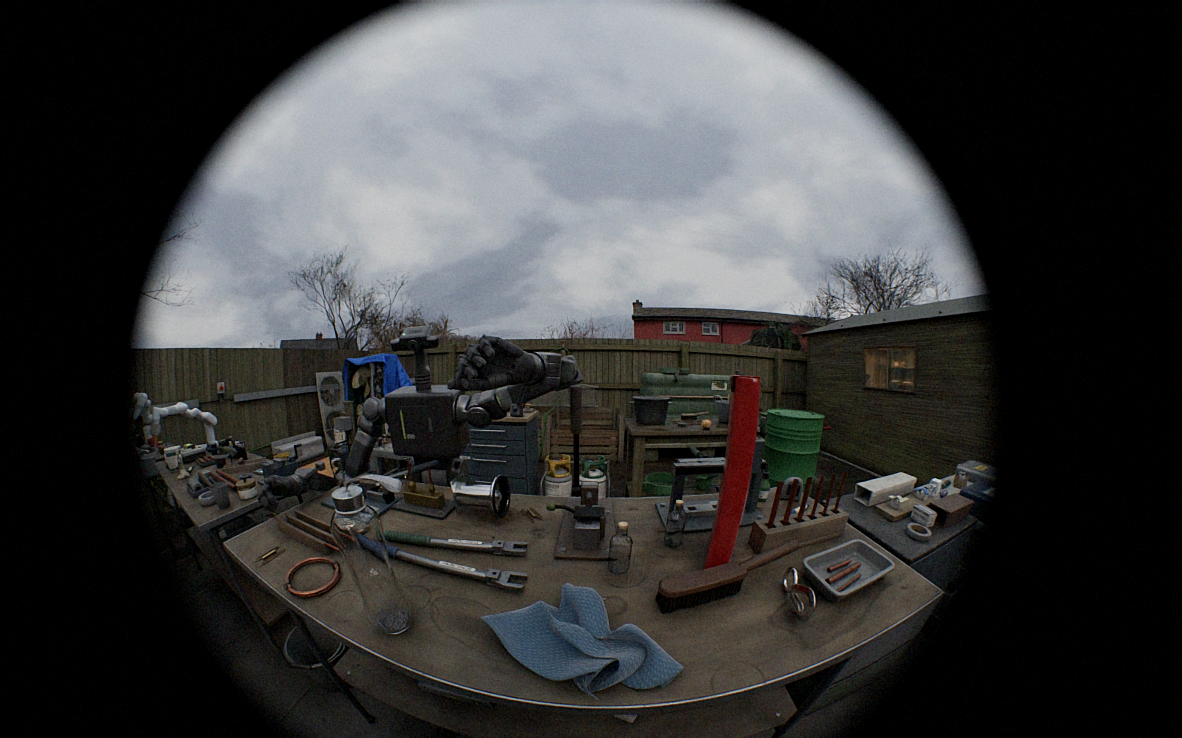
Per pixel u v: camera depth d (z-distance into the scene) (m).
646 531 0.579
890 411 1.961
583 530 0.503
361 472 0.899
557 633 0.289
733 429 0.366
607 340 4.616
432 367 4.995
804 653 0.178
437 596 0.357
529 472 2.212
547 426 3.708
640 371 4.626
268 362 2.646
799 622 0.231
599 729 0.399
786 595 0.294
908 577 0.190
